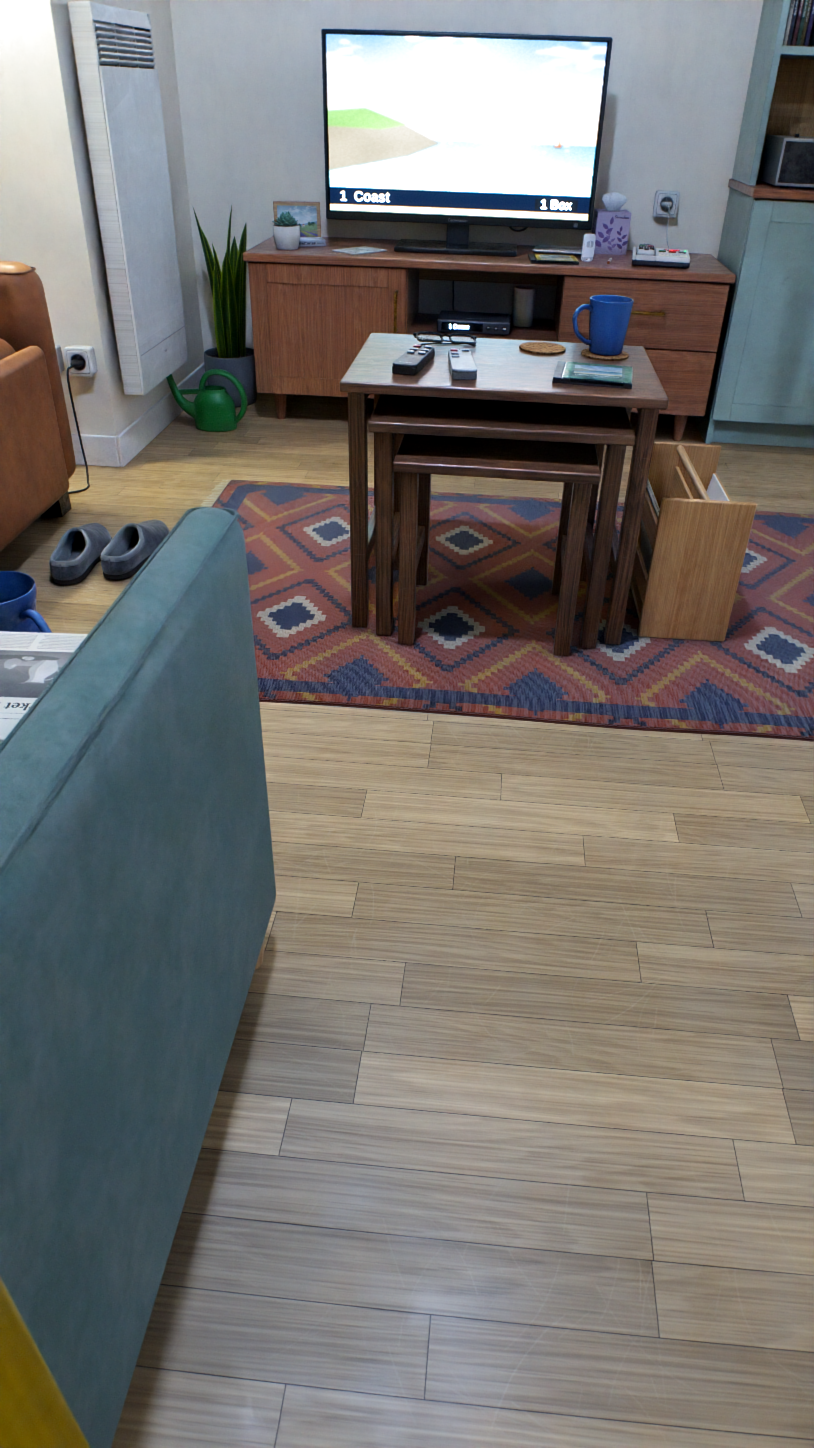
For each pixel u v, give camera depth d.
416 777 1.524
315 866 1.345
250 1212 0.928
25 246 2.387
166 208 2.656
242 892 0.991
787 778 1.549
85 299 2.450
